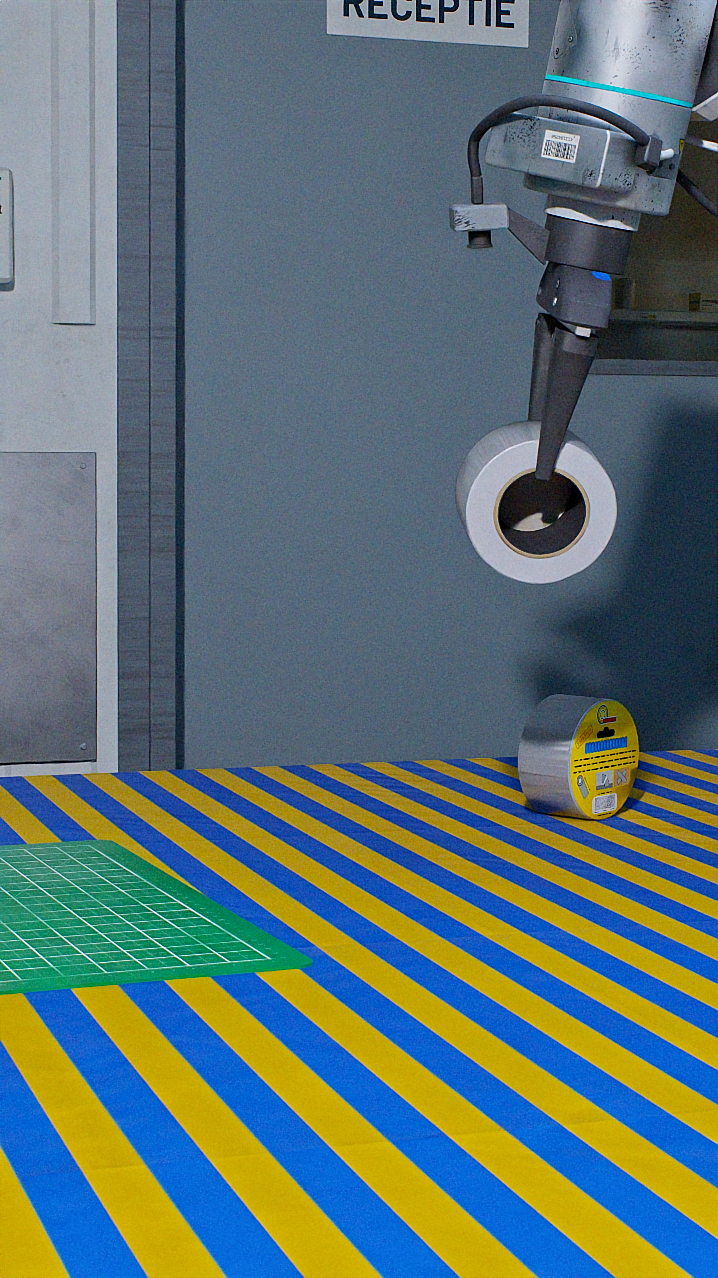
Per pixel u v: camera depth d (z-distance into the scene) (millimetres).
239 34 2606
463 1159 962
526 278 2742
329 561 2693
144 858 1663
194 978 1287
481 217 1439
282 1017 1200
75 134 2383
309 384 2667
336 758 2717
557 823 1833
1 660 2402
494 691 2773
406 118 2677
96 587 2437
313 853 1688
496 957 1346
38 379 2399
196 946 1360
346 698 2714
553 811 1857
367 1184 928
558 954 1355
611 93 1394
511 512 1538
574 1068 1105
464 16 2687
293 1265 835
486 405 2739
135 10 2393
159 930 1404
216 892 1537
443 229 2703
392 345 2695
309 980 1284
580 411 2778
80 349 2411
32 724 2418
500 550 1490
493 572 2760
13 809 1884
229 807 1902
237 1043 1147
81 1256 843
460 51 2691
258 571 2667
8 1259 839
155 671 2455
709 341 8515
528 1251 852
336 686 2709
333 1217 888
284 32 2623
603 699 1847
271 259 2640
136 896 1510
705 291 8493
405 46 2670
